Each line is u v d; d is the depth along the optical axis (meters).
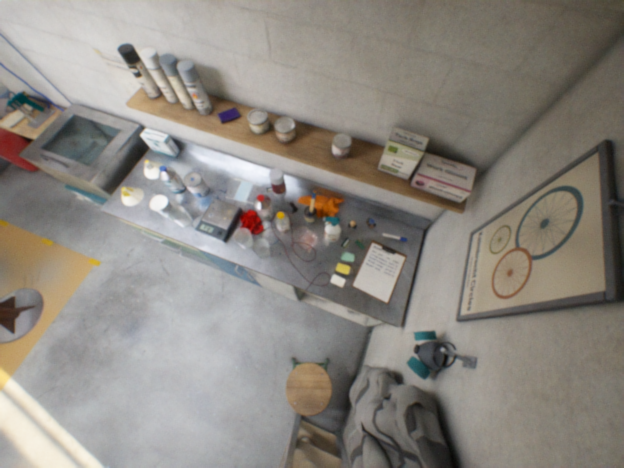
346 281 1.377
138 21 0.978
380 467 0.801
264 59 0.923
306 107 1.046
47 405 1.914
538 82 0.684
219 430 1.860
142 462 1.787
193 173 1.487
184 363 2.027
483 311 0.678
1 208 2.550
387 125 0.979
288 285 1.513
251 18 0.812
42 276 2.288
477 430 0.563
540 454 0.412
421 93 0.824
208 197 1.573
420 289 1.253
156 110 1.141
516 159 0.804
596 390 0.367
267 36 0.845
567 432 0.385
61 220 2.503
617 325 0.370
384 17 0.682
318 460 1.400
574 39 0.587
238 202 1.561
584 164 0.520
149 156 1.691
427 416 0.668
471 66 0.708
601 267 0.412
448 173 0.934
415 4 0.635
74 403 1.919
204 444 1.828
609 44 0.573
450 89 0.781
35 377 1.984
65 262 2.339
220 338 2.099
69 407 1.910
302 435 1.754
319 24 0.755
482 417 0.562
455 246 1.026
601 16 0.541
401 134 0.887
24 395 1.937
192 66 0.952
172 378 1.986
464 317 0.751
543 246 0.551
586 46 0.590
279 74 0.956
